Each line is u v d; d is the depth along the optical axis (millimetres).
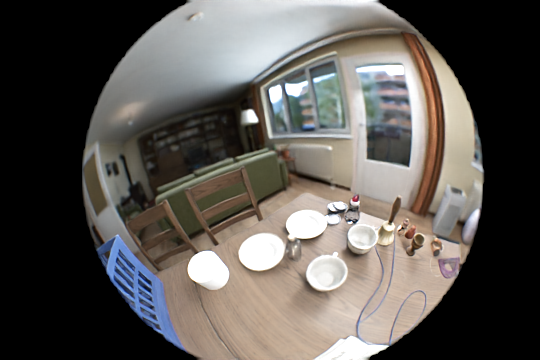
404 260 174
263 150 1919
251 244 362
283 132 2655
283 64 1711
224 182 692
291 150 2395
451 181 441
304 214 465
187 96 1844
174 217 482
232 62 1284
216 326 100
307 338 85
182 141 3146
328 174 2084
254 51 1128
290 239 270
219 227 683
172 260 885
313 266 240
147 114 1391
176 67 747
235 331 100
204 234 1378
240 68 1566
